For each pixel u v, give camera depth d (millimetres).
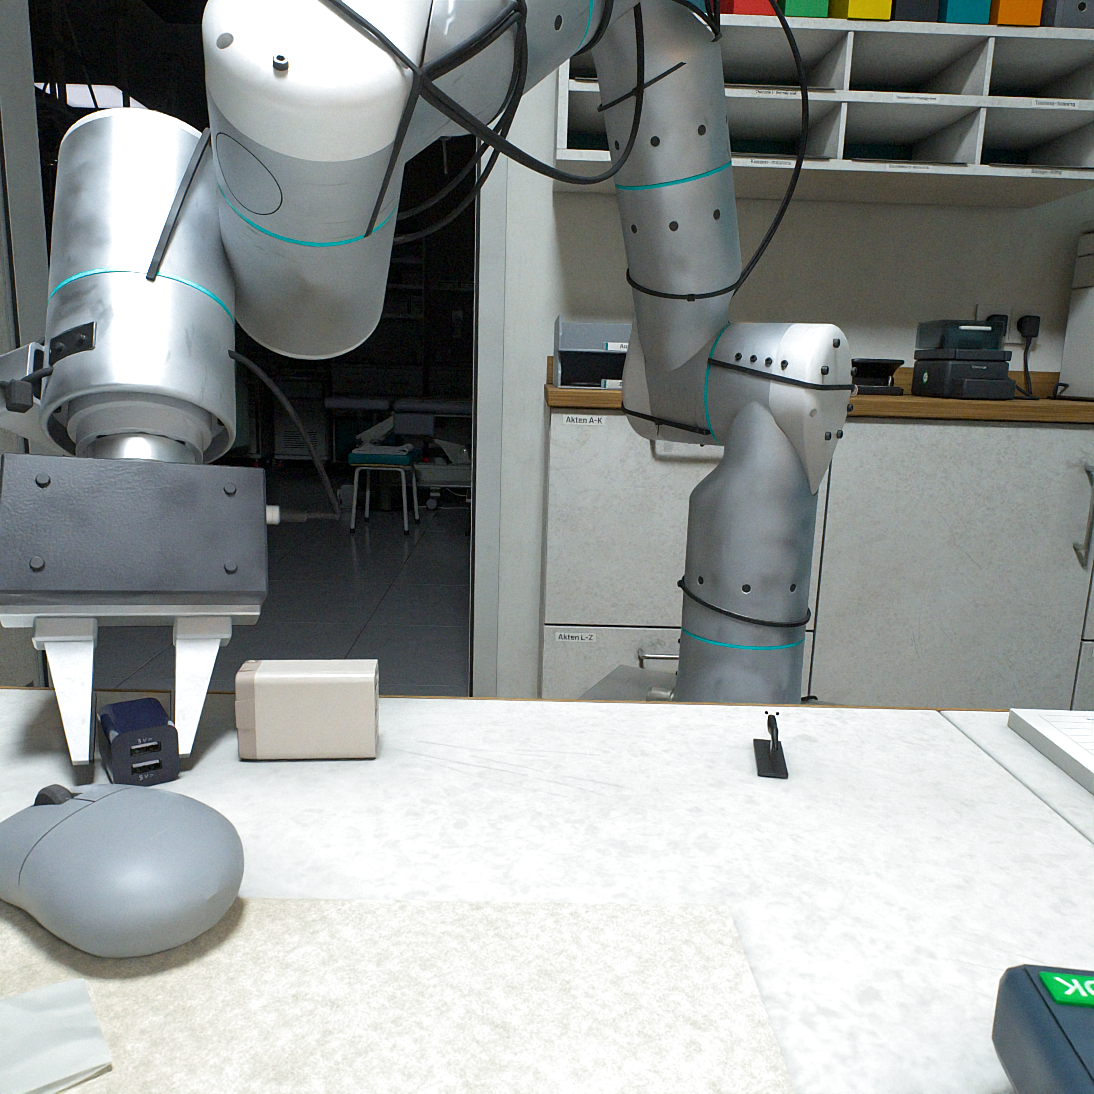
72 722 417
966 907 343
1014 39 1574
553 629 1627
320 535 4807
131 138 499
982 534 1606
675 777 445
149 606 446
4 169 1888
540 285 1940
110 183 486
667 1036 267
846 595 1624
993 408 1549
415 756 459
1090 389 1836
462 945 305
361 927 313
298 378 7212
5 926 308
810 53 1675
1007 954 316
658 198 761
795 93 1574
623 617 1625
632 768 454
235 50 393
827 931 326
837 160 1597
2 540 414
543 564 1748
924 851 383
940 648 1647
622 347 1566
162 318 466
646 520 1590
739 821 404
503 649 2103
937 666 1654
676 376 848
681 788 434
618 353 1639
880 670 1654
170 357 460
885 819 410
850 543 1605
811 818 408
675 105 720
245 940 304
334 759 453
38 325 2030
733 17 1548
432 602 3542
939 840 393
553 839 383
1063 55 1644
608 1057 258
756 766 460
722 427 844
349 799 412
